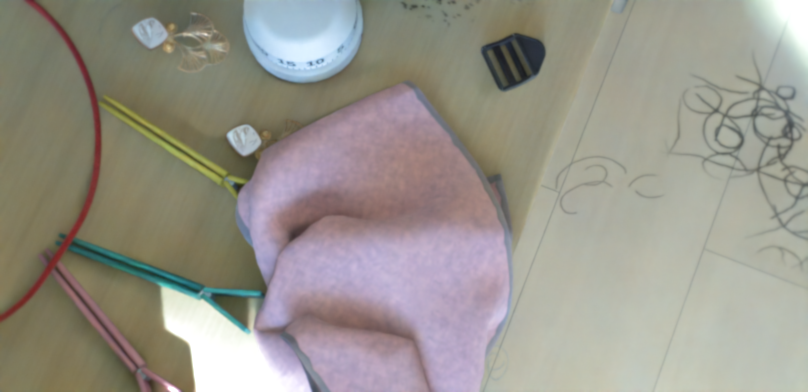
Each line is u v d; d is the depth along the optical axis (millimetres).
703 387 1406
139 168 685
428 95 694
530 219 1452
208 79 697
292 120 684
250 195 651
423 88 695
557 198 1458
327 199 670
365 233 641
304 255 641
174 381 658
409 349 633
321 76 687
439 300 643
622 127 1477
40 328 665
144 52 701
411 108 685
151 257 673
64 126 691
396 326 644
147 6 707
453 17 705
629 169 1465
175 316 666
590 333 1420
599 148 1472
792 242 1444
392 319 644
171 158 686
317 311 643
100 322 659
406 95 684
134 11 707
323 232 644
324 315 644
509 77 690
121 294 669
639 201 1456
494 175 679
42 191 682
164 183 683
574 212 1454
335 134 667
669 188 1460
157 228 677
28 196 682
